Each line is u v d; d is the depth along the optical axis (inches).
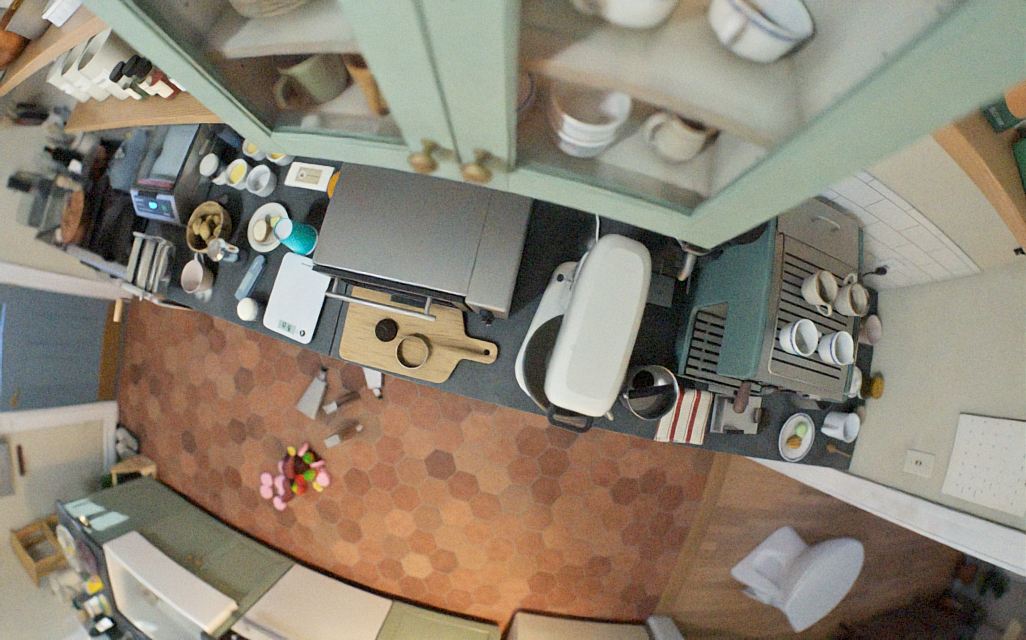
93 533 37.22
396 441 71.28
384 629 54.87
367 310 36.07
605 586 68.57
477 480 70.72
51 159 34.89
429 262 27.26
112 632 30.94
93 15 6.38
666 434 35.31
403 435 71.46
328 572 69.19
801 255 22.45
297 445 71.32
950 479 18.30
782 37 7.53
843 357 20.39
